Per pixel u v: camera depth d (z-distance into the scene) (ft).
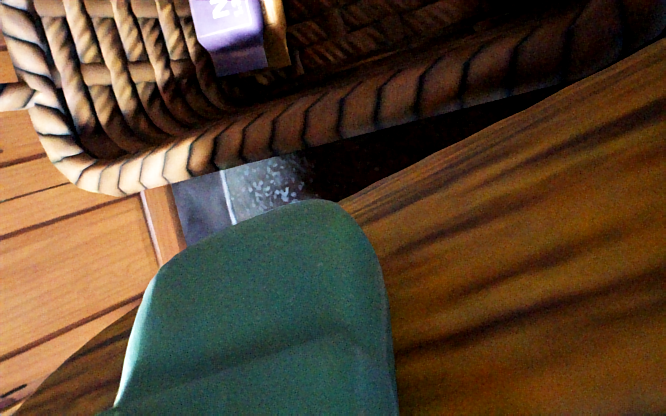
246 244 0.276
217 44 1.151
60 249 4.888
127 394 0.241
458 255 0.264
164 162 0.872
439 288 0.259
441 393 0.225
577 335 0.202
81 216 5.050
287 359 0.202
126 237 5.299
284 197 1.300
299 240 0.262
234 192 1.370
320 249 0.253
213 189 1.400
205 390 0.206
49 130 0.999
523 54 0.583
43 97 0.999
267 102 1.133
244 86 1.228
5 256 4.592
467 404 0.216
